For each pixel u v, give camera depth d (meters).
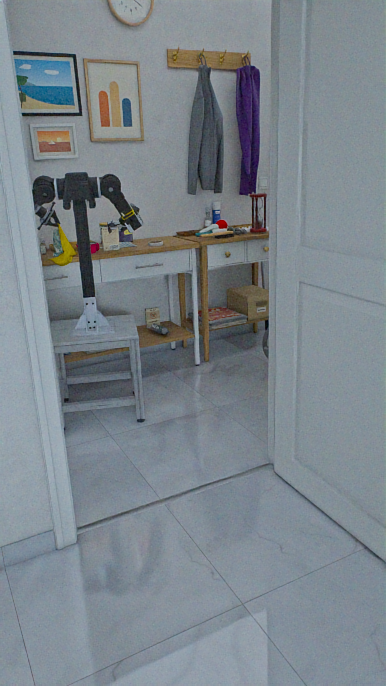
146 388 3.201
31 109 3.026
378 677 1.397
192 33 3.338
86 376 3.050
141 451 2.510
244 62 3.505
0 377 1.651
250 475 2.287
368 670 1.416
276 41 1.832
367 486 1.781
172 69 3.340
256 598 1.654
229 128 3.622
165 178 3.508
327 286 1.773
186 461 2.412
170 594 1.682
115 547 1.895
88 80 3.116
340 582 1.703
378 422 1.679
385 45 1.407
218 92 3.518
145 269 3.166
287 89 1.774
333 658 1.452
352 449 1.814
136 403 2.748
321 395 1.909
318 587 1.687
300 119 1.748
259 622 1.570
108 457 2.471
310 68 1.664
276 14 1.808
